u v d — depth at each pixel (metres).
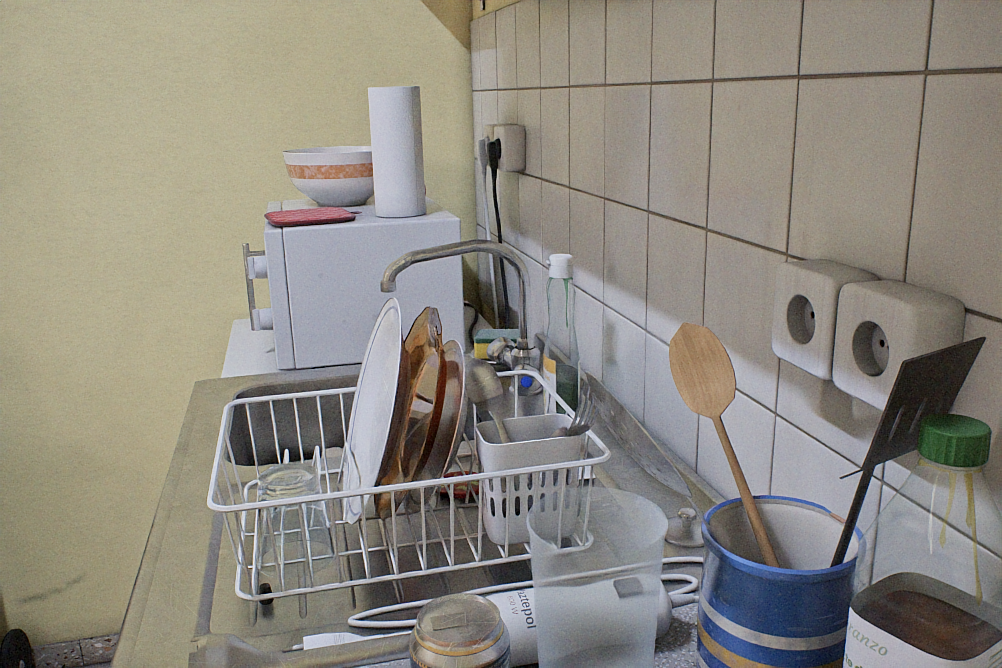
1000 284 0.523
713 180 0.868
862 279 0.630
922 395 0.476
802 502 0.628
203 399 1.322
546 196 1.441
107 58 1.733
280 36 1.803
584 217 1.263
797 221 0.730
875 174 0.626
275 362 1.564
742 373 0.846
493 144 1.554
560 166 1.351
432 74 1.900
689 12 0.884
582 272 1.294
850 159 0.653
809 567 0.634
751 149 0.792
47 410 1.887
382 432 0.889
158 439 1.965
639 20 1.009
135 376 1.915
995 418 0.536
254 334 1.755
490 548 0.879
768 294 0.786
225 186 1.855
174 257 1.868
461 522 0.887
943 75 0.553
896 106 0.598
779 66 0.734
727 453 0.623
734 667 0.573
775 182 0.757
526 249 1.595
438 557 0.860
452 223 1.476
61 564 1.986
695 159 0.902
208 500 0.733
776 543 0.642
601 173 1.179
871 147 0.628
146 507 2.000
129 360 1.902
